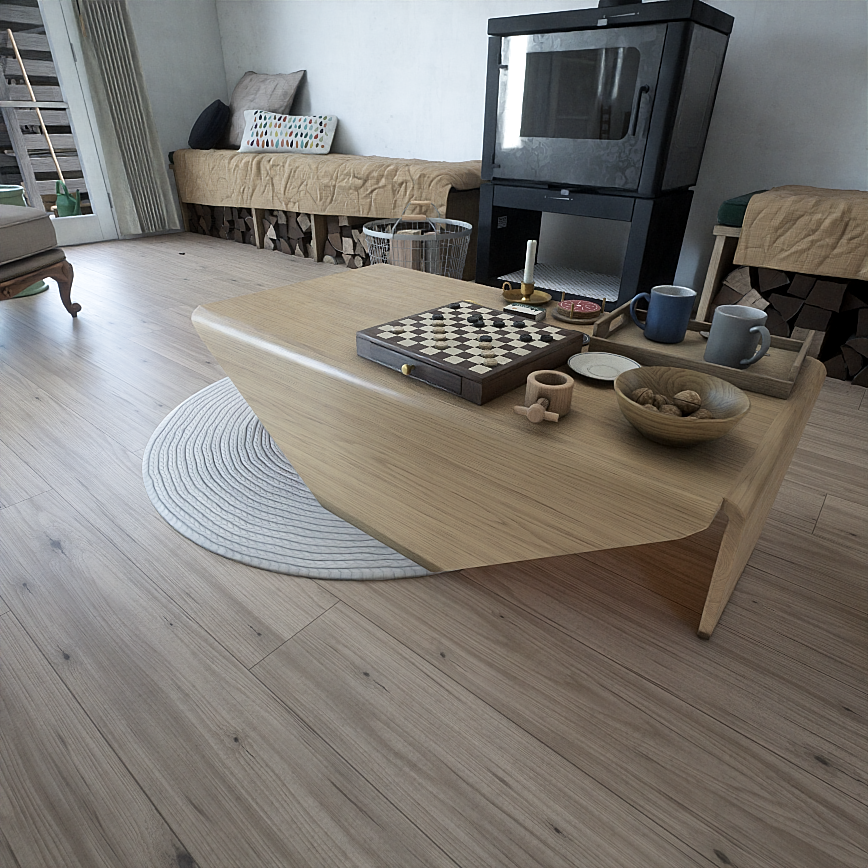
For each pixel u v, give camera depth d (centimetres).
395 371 98.4
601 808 70.4
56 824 68.0
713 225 240.1
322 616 96.8
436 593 101.9
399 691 84.4
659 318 108.4
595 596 101.8
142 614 96.6
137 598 99.8
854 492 131.7
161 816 68.9
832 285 179.9
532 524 84.4
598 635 94.1
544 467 78.9
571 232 281.1
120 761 74.7
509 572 106.9
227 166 340.4
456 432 87.4
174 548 111.4
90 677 85.7
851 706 83.3
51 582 102.9
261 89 356.0
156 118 374.8
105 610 97.3
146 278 293.2
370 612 97.7
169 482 129.6
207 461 137.7
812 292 183.9
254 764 74.6
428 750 76.6
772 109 213.2
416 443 94.4
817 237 171.4
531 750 76.8
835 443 151.8
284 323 119.7
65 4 319.8
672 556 111.4
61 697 82.7
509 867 64.7
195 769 73.9
